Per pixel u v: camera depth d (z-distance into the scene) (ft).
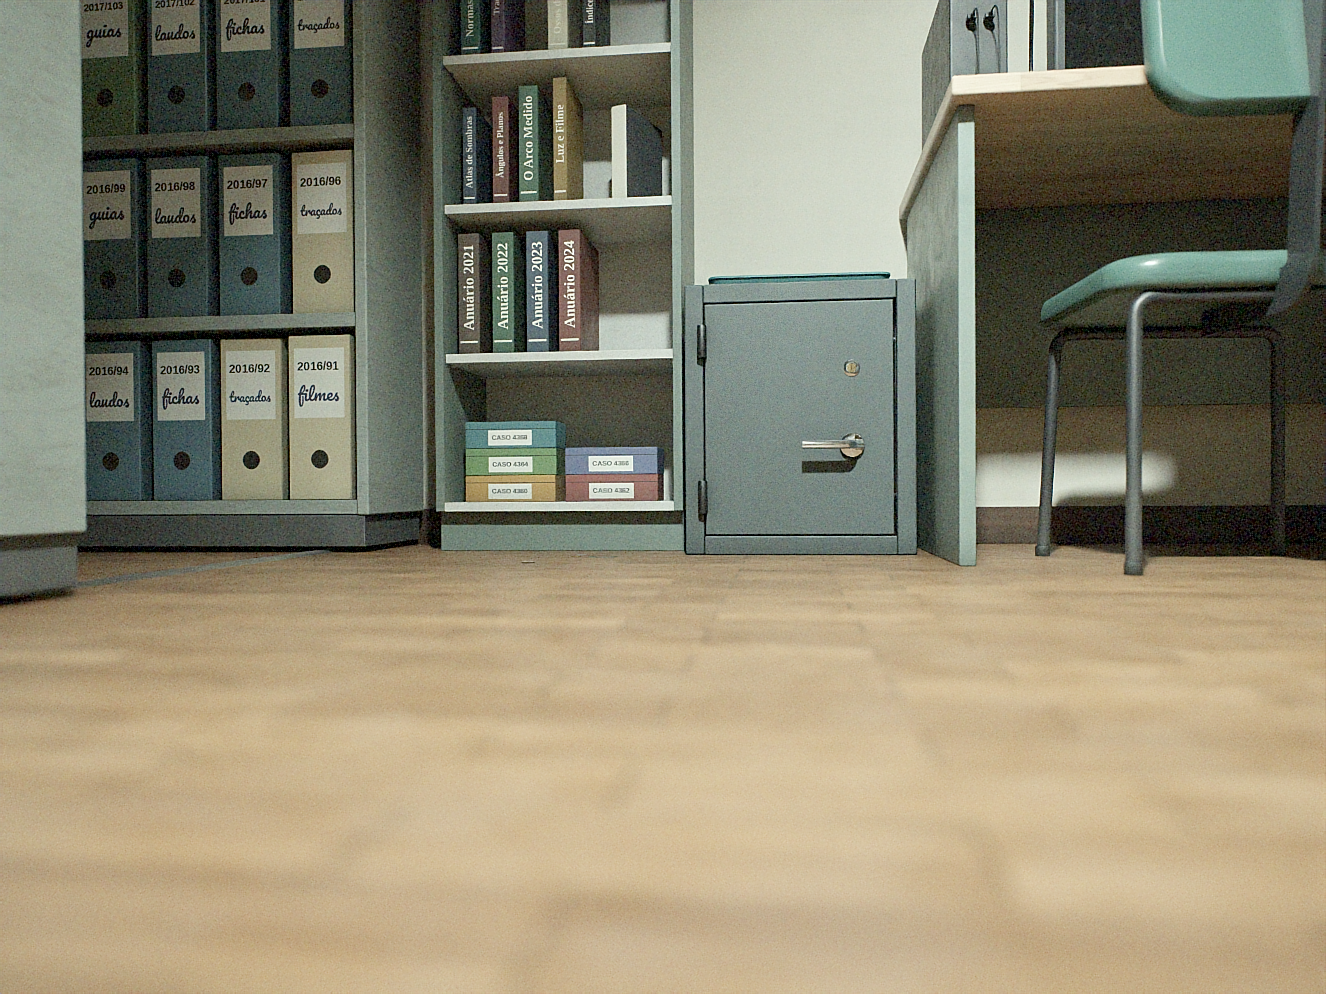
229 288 6.685
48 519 3.672
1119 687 1.978
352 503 6.529
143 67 6.814
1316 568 4.790
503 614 3.212
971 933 0.890
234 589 4.101
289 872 1.043
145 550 6.943
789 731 1.636
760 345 6.029
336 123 6.602
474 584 4.252
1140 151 5.773
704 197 7.406
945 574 4.592
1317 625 2.837
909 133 7.224
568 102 6.726
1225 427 6.985
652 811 1.234
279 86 6.668
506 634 2.764
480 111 7.402
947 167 5.377
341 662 2.327
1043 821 1.187
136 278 6.727
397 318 7.009
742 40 7.362
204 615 3.237
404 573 4.847
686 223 6.775
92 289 6.770
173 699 1.922
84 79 6.761
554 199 6.681
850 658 2.336
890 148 7.241
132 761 1.480
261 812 1.240
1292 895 0.968
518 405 7.529
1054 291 6.894
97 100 6.751
